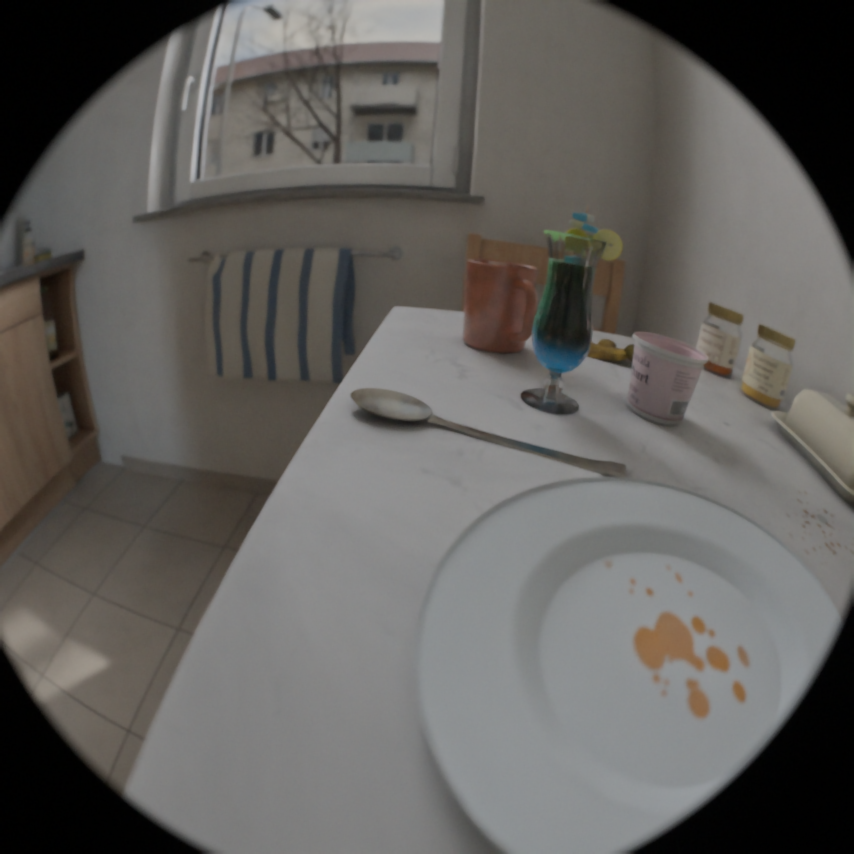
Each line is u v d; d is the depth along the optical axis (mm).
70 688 578
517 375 385
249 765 83
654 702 100
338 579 157
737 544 155
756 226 473
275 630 131
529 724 91
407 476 226
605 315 905
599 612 138
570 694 108
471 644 116
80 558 958
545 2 614
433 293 1066
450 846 67
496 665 110
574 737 93
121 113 788
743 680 98
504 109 814
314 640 130
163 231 1004
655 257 894
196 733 88
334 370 1089
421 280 1053
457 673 105
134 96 763
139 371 1230
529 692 103
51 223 959
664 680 107
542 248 866
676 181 726
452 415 297
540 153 863
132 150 864
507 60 737
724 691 96
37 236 977
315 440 253
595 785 72
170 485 1371
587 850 52
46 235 980
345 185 1029
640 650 120
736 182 499
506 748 84
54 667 604
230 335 1060
